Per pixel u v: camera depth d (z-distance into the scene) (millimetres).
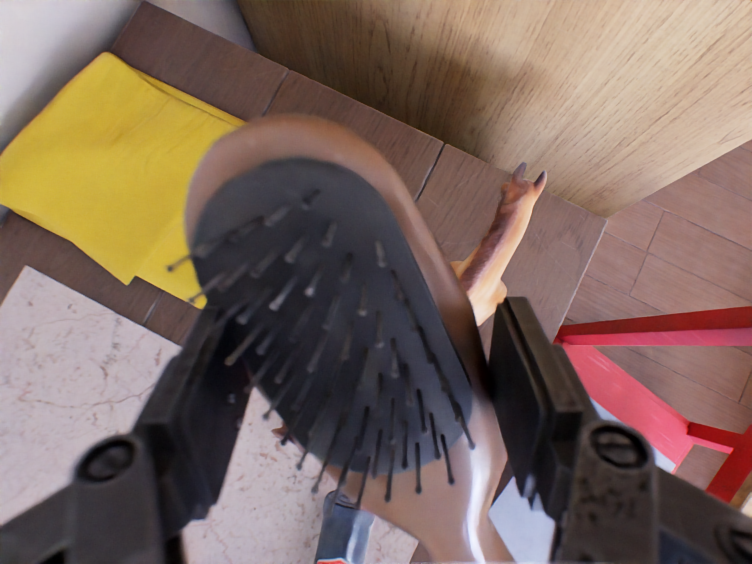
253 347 120
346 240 106
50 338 386
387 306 111
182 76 419
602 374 1194
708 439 1095
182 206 395
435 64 491
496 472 134
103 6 417
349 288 110
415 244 111
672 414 1191
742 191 1409
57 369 383
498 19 393
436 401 120
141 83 408
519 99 479
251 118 413
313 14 512
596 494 73
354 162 105
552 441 89
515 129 532
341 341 115
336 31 521
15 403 379
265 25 581
